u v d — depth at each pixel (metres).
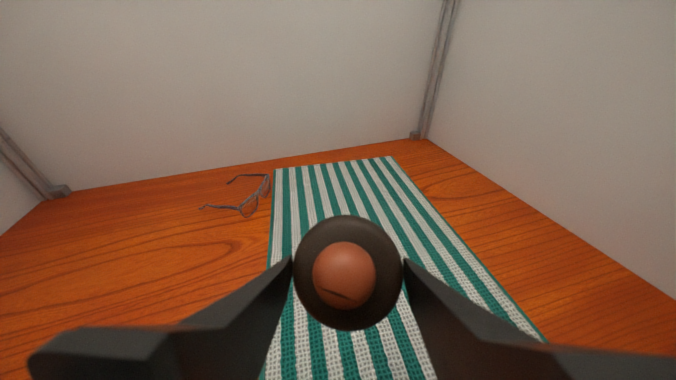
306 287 0.113
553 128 0.455
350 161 0.718
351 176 0.648
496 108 0.562
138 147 0.626
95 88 0.530
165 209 0.563
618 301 0.343
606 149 0.386
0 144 0.517
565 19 0.405
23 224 0.536
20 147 0.554
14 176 0.557
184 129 0.631
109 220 0.537
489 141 0.597
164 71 0.547
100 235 0.498
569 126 0.429
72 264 0.437
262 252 0.445
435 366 0.084
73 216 0.554
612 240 0.399
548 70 0.445
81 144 0.586
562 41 0.415
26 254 0.461
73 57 0.491
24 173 0.562
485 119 0.597
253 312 0.081
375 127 0.789
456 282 0.377
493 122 0.577
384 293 0.108
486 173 0.624
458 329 0.069
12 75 0.480
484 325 0.066
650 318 0.322
